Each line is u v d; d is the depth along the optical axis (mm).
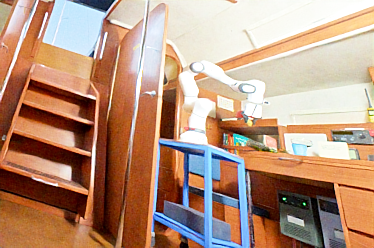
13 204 1473
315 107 1835
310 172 1238
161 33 1654
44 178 1434
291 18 1534
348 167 1105
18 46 1496
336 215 1227
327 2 1355
